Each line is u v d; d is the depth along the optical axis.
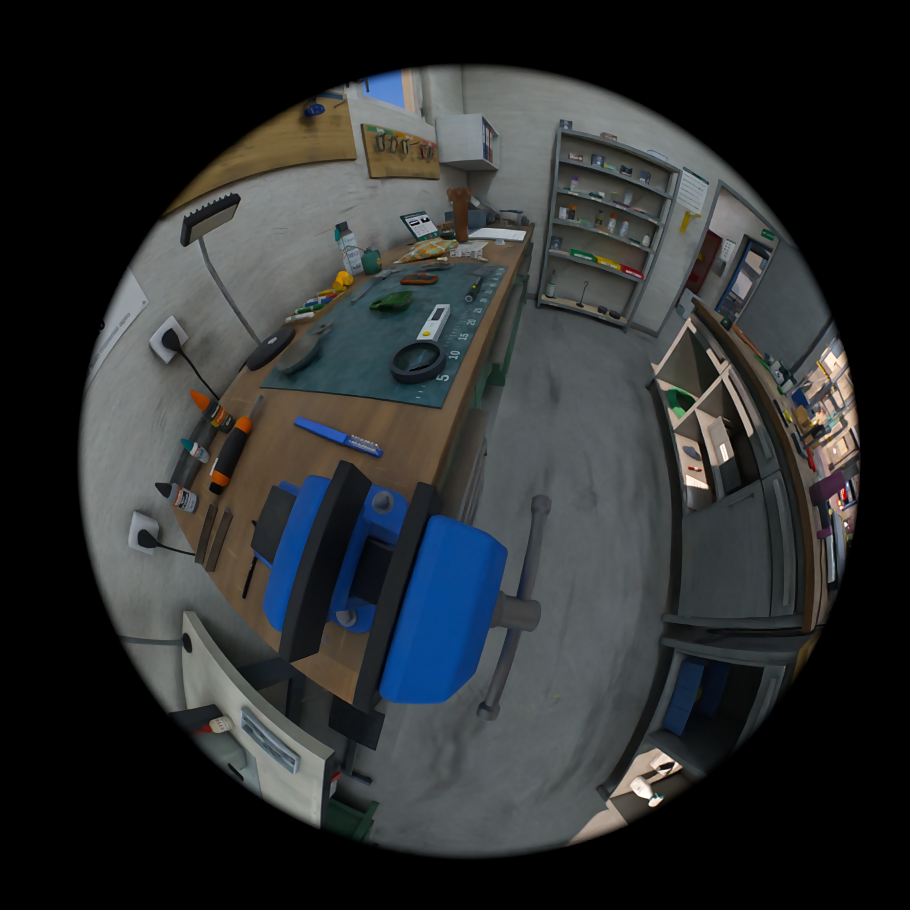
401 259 0.595
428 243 0.566
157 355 0.129
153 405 0.152
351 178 0.344
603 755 0.390
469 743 0.548
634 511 1.058
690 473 0.972
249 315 0.348
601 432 1.298
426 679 0.059
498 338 0.489
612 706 0.569
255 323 0.379
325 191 0.308
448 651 0.066
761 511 0.362
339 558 0.093
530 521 1.078
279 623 0.061
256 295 0.339
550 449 1.254
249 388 0.330
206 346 0.258
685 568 0.730
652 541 0.970
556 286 1.908
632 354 1.699
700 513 0.735
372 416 0.263
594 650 0.753
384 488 0.206
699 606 0.538
